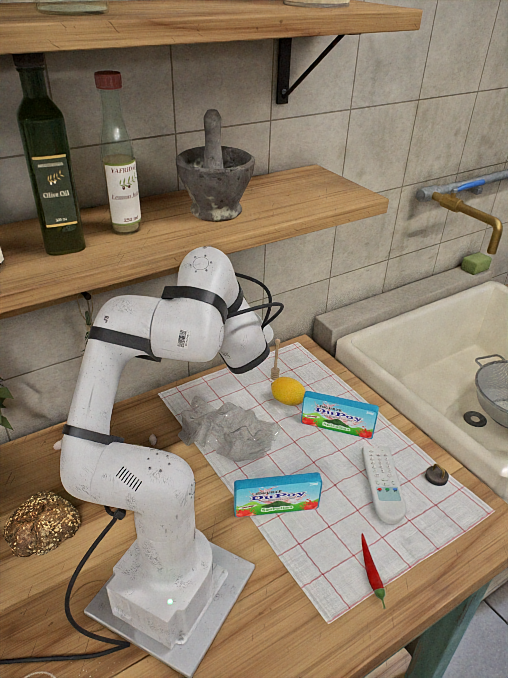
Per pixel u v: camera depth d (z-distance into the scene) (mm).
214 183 843
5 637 782
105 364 714
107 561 882
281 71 995
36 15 626
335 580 865
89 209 928
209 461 1056
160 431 1119
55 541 895
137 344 708
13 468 1030
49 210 748
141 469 666
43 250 803
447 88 1257
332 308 1439
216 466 1047
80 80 831
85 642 780
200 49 905
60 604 823
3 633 787
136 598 746
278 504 949
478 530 950
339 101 1111
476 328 1686
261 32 711
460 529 949
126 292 1068
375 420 1083
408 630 807
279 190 1026
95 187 928
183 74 911
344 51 1057
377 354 1458
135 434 1110
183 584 764
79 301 1023
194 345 705
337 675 755
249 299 1258
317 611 826
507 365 1524
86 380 700
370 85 1133
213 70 935
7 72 774
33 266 763
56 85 816
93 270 759
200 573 778
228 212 901
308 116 1089
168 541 706
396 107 1203
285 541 919
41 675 744
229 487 1006
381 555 904
